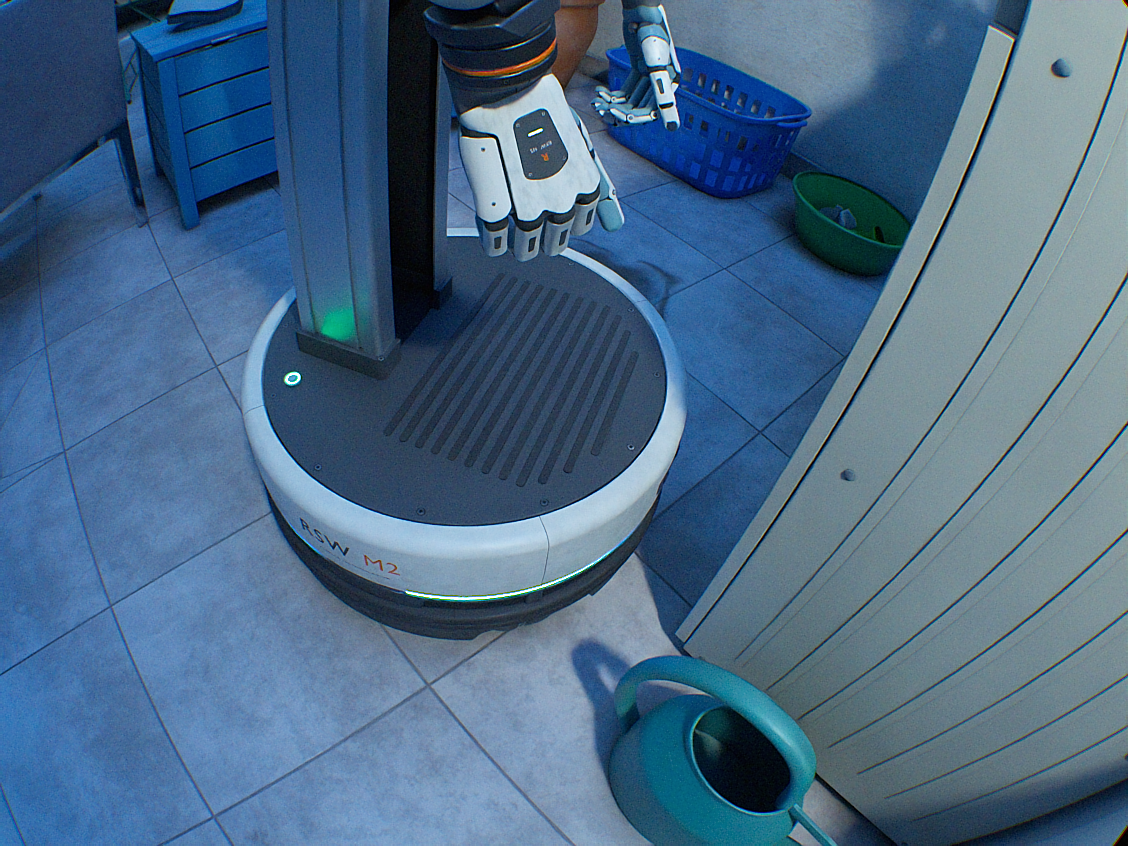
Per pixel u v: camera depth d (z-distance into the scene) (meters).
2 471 0.786
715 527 0.917
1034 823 0.392
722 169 1.522
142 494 0.822
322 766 0.624
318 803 0.592
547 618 0.796
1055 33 0.189
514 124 0.323
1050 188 0.240
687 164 1.584
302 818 0.575
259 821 0.559
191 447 0.893
